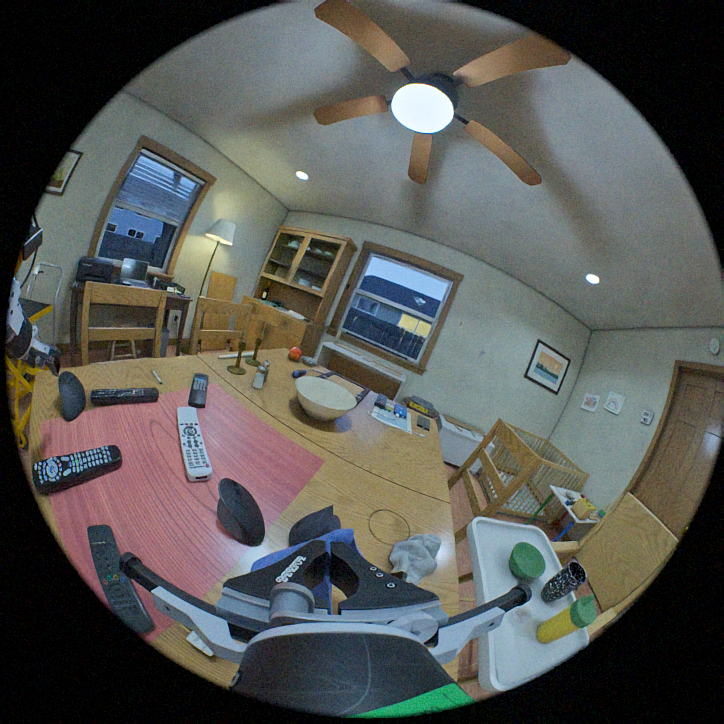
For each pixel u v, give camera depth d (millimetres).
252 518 214
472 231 1672
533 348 2068
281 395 714
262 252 2717
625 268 613
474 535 313
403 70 234
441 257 2272
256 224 2312
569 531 842
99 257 564
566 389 1951
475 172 915
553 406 2015
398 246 2383
